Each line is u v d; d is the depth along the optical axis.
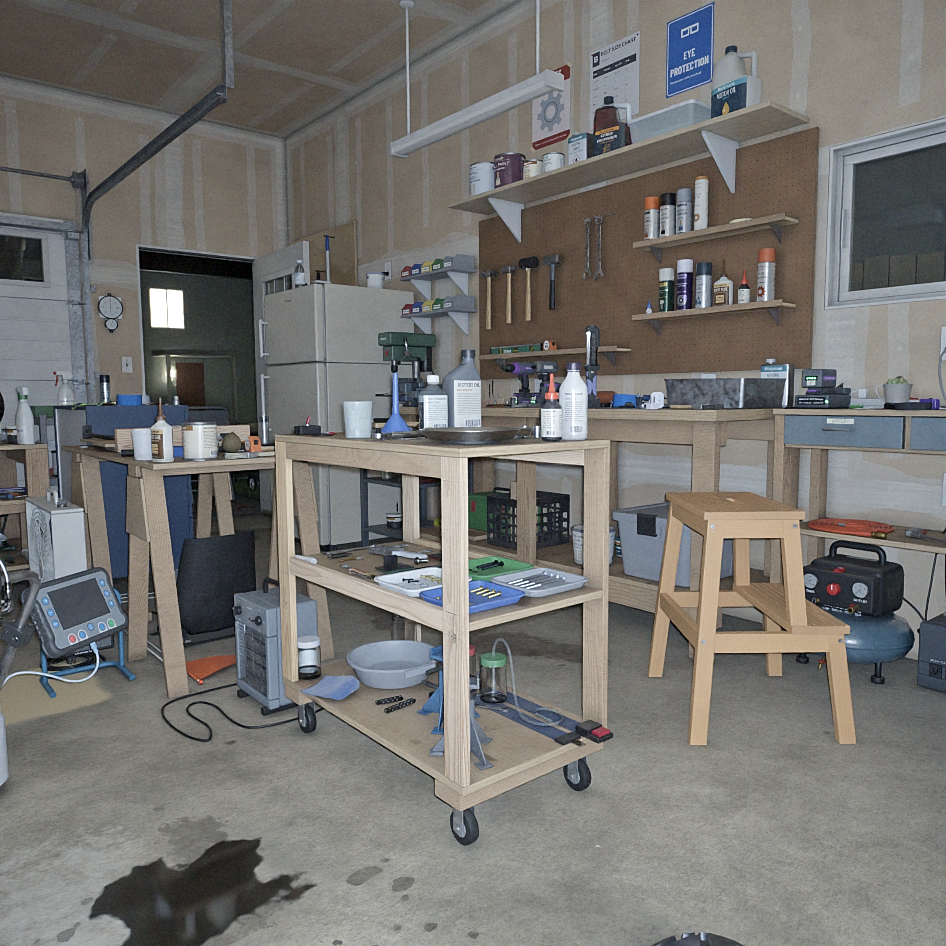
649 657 2.622
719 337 3.259
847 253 2.897
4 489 3.731
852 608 2.497
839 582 2.574
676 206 3.288
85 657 2.839
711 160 3.231
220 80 5.059
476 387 2.064
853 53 2.783
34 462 3.477
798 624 2.101
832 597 2.596
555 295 3.979
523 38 4.062
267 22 4.282
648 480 3.626
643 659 2.784
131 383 5.598
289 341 4.761
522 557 3.449
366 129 5.277
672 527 2.508
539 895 1.470
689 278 3.279
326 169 5.730
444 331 4.757
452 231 4.630
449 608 1.556
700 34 3.253
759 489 3.188
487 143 4.335
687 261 3.271
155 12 4.160
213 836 1.676
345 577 1.878
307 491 2.864
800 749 2.068
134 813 1.771
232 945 1.341
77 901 1.461
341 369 4.619
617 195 3.625
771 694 2.450
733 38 3.140
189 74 4.961
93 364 5.320
